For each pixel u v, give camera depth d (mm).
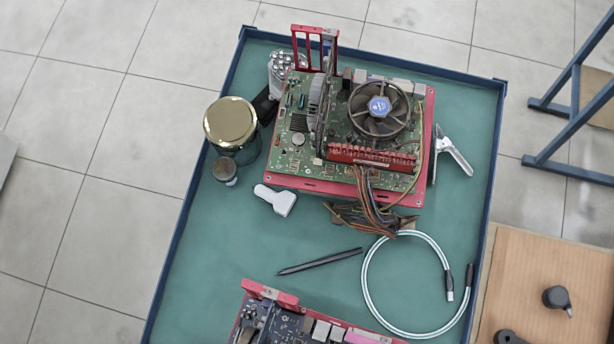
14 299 1594
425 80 944
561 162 1696
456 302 817
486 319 1136
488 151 897
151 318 809
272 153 800
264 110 907
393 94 772
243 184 890
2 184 1669
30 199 1703
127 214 1678
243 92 945
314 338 681
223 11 1919
